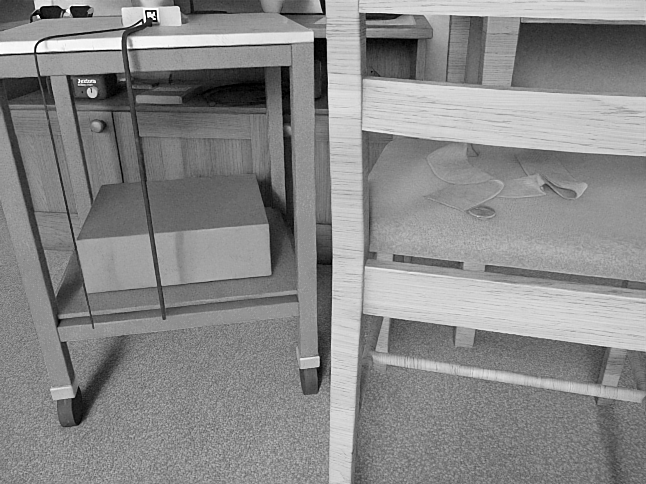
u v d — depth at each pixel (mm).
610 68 1568
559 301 553
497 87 449
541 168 751
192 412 999
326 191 1383
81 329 890
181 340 1195
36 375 1091
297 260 913
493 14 406
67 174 1449
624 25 1517
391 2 433
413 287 589
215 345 1179
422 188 691
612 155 814
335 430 666
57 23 949
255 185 1126
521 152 826
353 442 669
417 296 592
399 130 488
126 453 912
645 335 545
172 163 1400
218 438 942
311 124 819
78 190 1176
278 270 1016
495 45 903
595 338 560
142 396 1037
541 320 567
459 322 593
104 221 968
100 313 900
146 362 1128
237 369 1107
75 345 1180
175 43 737
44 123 1386
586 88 1599
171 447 924
